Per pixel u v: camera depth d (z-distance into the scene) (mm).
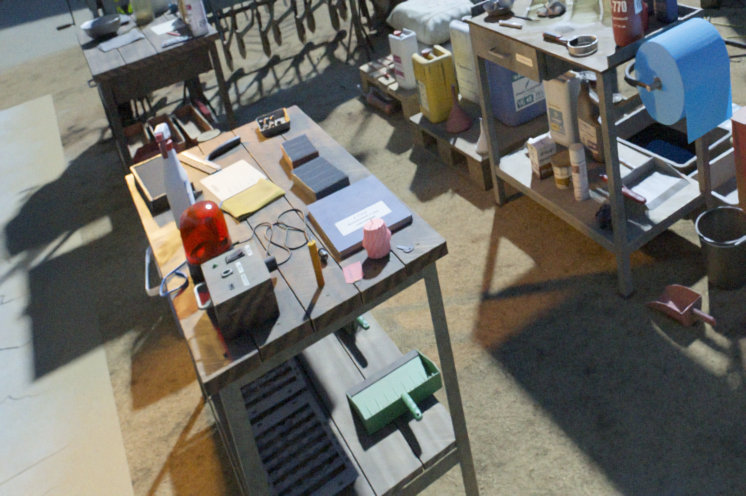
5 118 6141
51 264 3960
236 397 1726
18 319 3562
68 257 3995
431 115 4290
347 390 2375
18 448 2813
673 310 2783
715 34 2716
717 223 3047
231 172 2529
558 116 3686
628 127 4003
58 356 3261
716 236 3055
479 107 4408
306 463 2149
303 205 2254
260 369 1750
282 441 2189
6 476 2700
